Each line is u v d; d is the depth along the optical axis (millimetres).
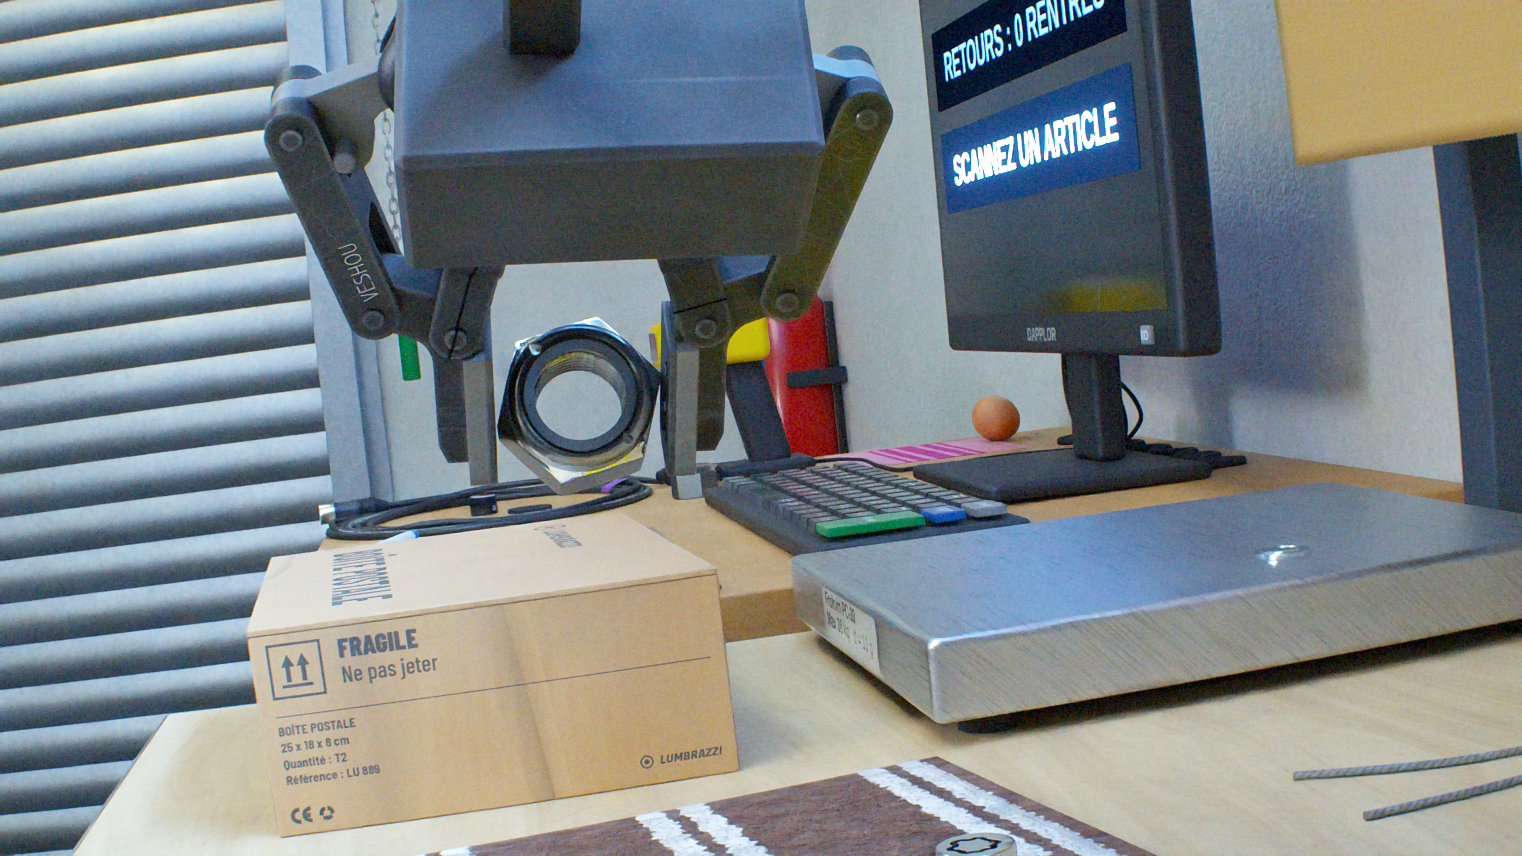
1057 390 1954
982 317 1534
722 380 430
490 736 684
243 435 3052
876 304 2707
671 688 699
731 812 635
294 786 667
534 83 278
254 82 3013
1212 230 1123
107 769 3043
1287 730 668
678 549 765
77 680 3028
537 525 918
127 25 2965
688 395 426
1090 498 1271
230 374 3036
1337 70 823
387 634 672
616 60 281
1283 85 1333
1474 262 987
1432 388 1178
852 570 892
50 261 2962
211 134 3008
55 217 2958
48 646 3011
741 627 1031
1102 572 802
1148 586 753
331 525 1587
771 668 905
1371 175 1221
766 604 1033
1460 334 1014
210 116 2998
